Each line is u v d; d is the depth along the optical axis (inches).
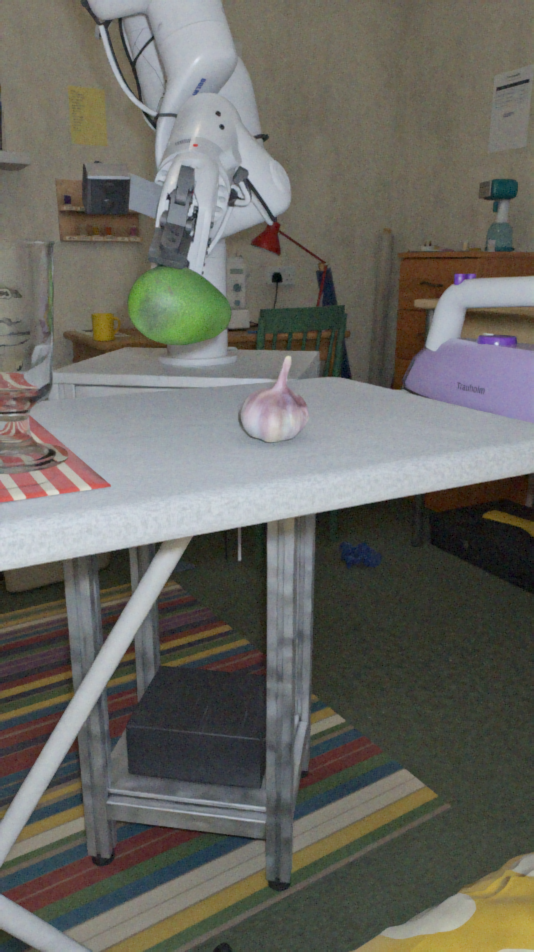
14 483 18.37
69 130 114.14
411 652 77.91
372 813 54.83
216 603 89.00
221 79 32.53
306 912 46.69
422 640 80.39
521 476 122.36
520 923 21.06
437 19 128.36
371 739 63.66
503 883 23.82
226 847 51.61
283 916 46.40
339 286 145.25
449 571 98.42
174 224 24.37
